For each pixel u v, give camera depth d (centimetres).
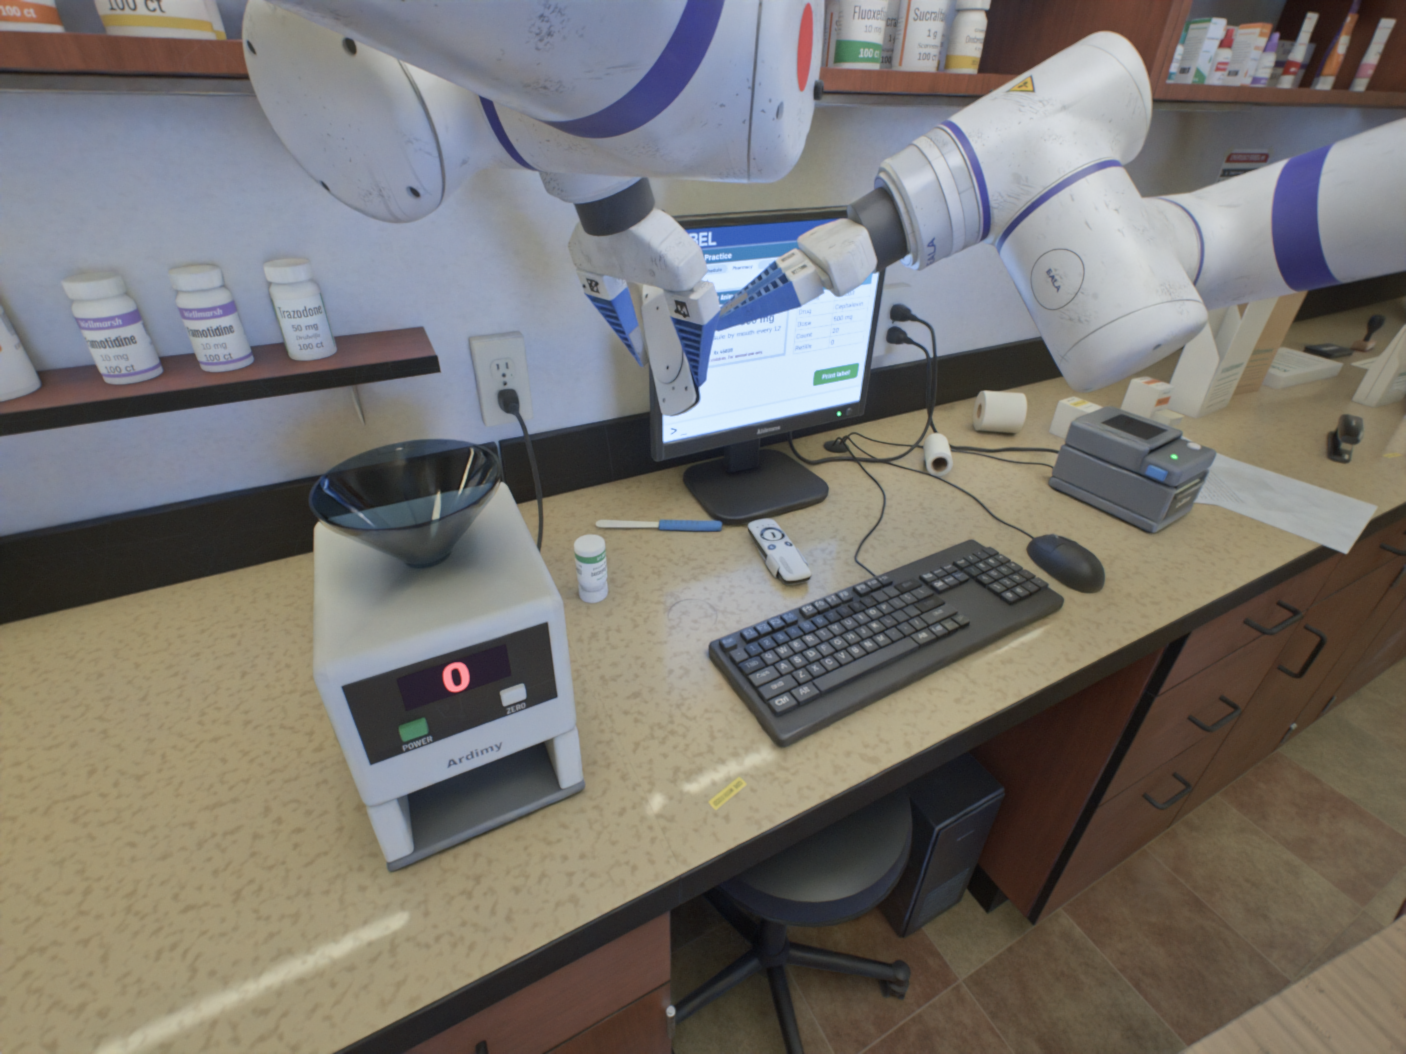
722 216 77.5
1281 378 144.0
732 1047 117.8
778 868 84.1
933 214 51.9
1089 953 131.7
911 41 69.8
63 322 67.3
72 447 72.5
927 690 68.7
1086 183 47.7
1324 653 134.5
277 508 83.5
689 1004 113.6
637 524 94.0
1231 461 114.5
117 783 58.2
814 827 58.7
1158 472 90.4
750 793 58.2
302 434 82.8
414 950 47.1
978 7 71.0
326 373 69.4
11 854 52.7
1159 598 82.2
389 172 29.8
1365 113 161.5
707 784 58.9
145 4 41.8
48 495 73.4
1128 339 46.3
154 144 64.4
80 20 57.6
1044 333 52.3
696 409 88.9
